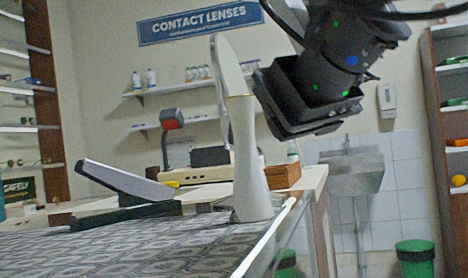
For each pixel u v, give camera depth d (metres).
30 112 2.879
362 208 2.972
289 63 0.417
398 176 2.911
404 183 2.903
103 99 3.421
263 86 0.395
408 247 2.638
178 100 3.273
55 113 2.884
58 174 2.891
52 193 2.906
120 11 3.366
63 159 2.879
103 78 3.416
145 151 3.348
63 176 2.883
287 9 0.415
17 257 0.471
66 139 3.249
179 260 0.366
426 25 2.850
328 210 1.378
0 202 2.098
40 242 0.554
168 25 3.262
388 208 2.932
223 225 0.508
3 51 2.697
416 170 2.883
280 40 3.079
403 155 2.900
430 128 2.787
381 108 2.843
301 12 0.417
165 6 3.277
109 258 0.408
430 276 2.632
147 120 3.337
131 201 0.666
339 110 0.413
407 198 2.901
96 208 0.922
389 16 0.280
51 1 3.271
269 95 0.391
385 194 2.934
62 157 2.880
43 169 2.917
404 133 2.894
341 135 2.998
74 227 0.607
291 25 0.414
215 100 3.205
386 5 0.351
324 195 1.259
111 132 3.413
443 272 2.858
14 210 2.219
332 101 0.395
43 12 2.884
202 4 3.208
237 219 0.507
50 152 2.901
